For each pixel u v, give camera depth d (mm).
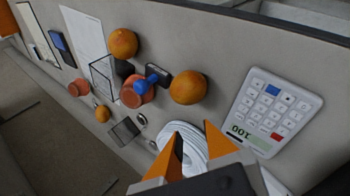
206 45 262
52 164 646
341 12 643
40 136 742
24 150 685
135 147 697
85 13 415
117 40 305
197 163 372
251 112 261
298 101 210
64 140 731
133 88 350
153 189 83
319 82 194
